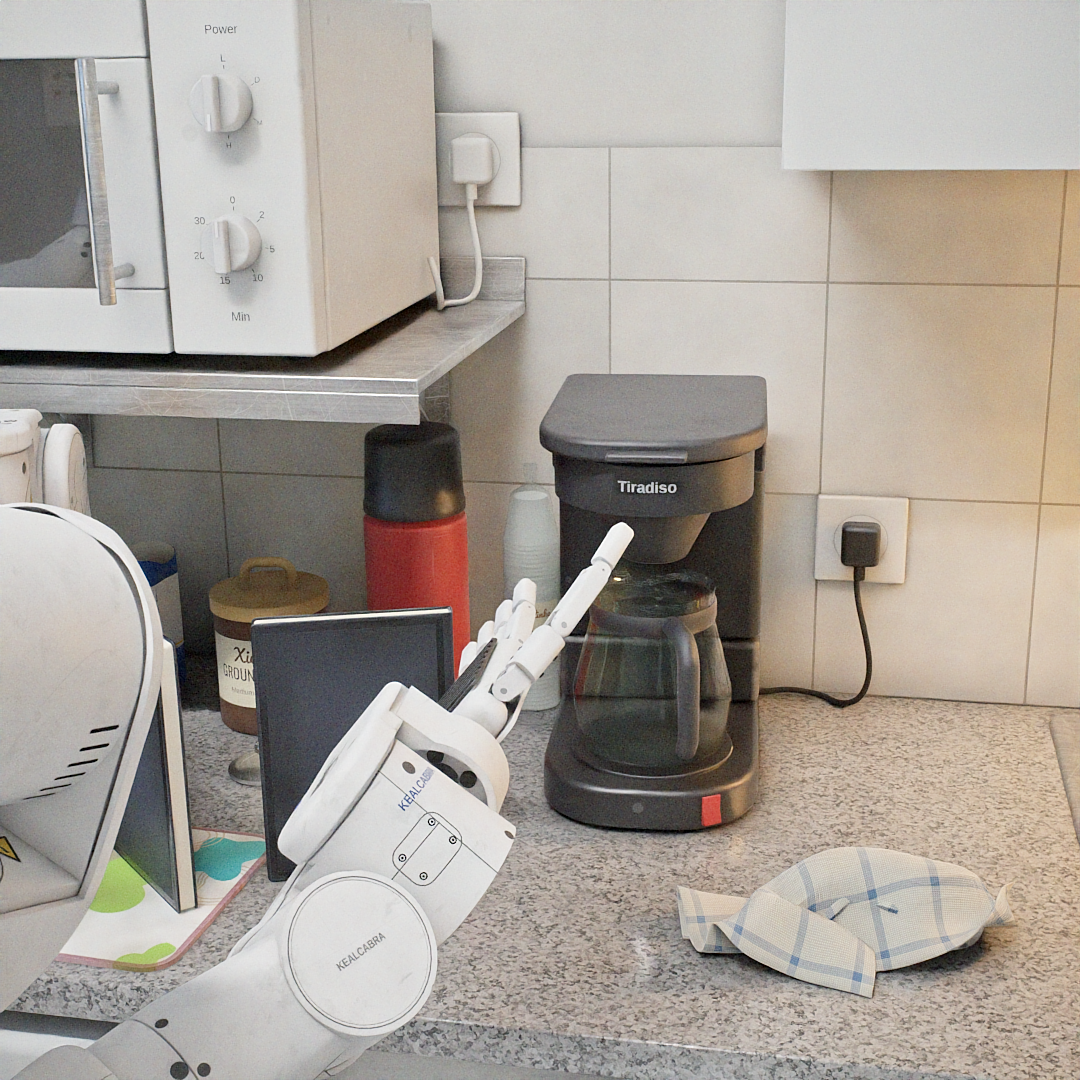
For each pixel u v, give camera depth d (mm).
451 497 1390
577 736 1369
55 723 505
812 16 1113
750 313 1474
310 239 1143
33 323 1201
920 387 1462
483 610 1613
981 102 1107
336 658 1176
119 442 1640
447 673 1191
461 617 1427
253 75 1113
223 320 1170
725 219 1454
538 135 1474
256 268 1153
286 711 1183
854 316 1456
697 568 1408
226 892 1201
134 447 1638
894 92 1116
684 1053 1016
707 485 1217
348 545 1622
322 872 793
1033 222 1401
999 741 1449
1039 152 1109
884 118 1123
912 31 1103
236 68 1114
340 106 1190
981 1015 1042
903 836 1278
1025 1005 1052
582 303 1502
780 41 1408
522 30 1449
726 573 1405
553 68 1454
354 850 776
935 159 1124
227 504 1636
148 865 1204
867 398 1475
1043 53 1090
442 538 1390
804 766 1405
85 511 1189
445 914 781
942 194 1410
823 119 1131
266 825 1207
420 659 1185
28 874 534
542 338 1520
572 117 1463
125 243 1168
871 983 1067
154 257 1167
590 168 1465
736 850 1260
